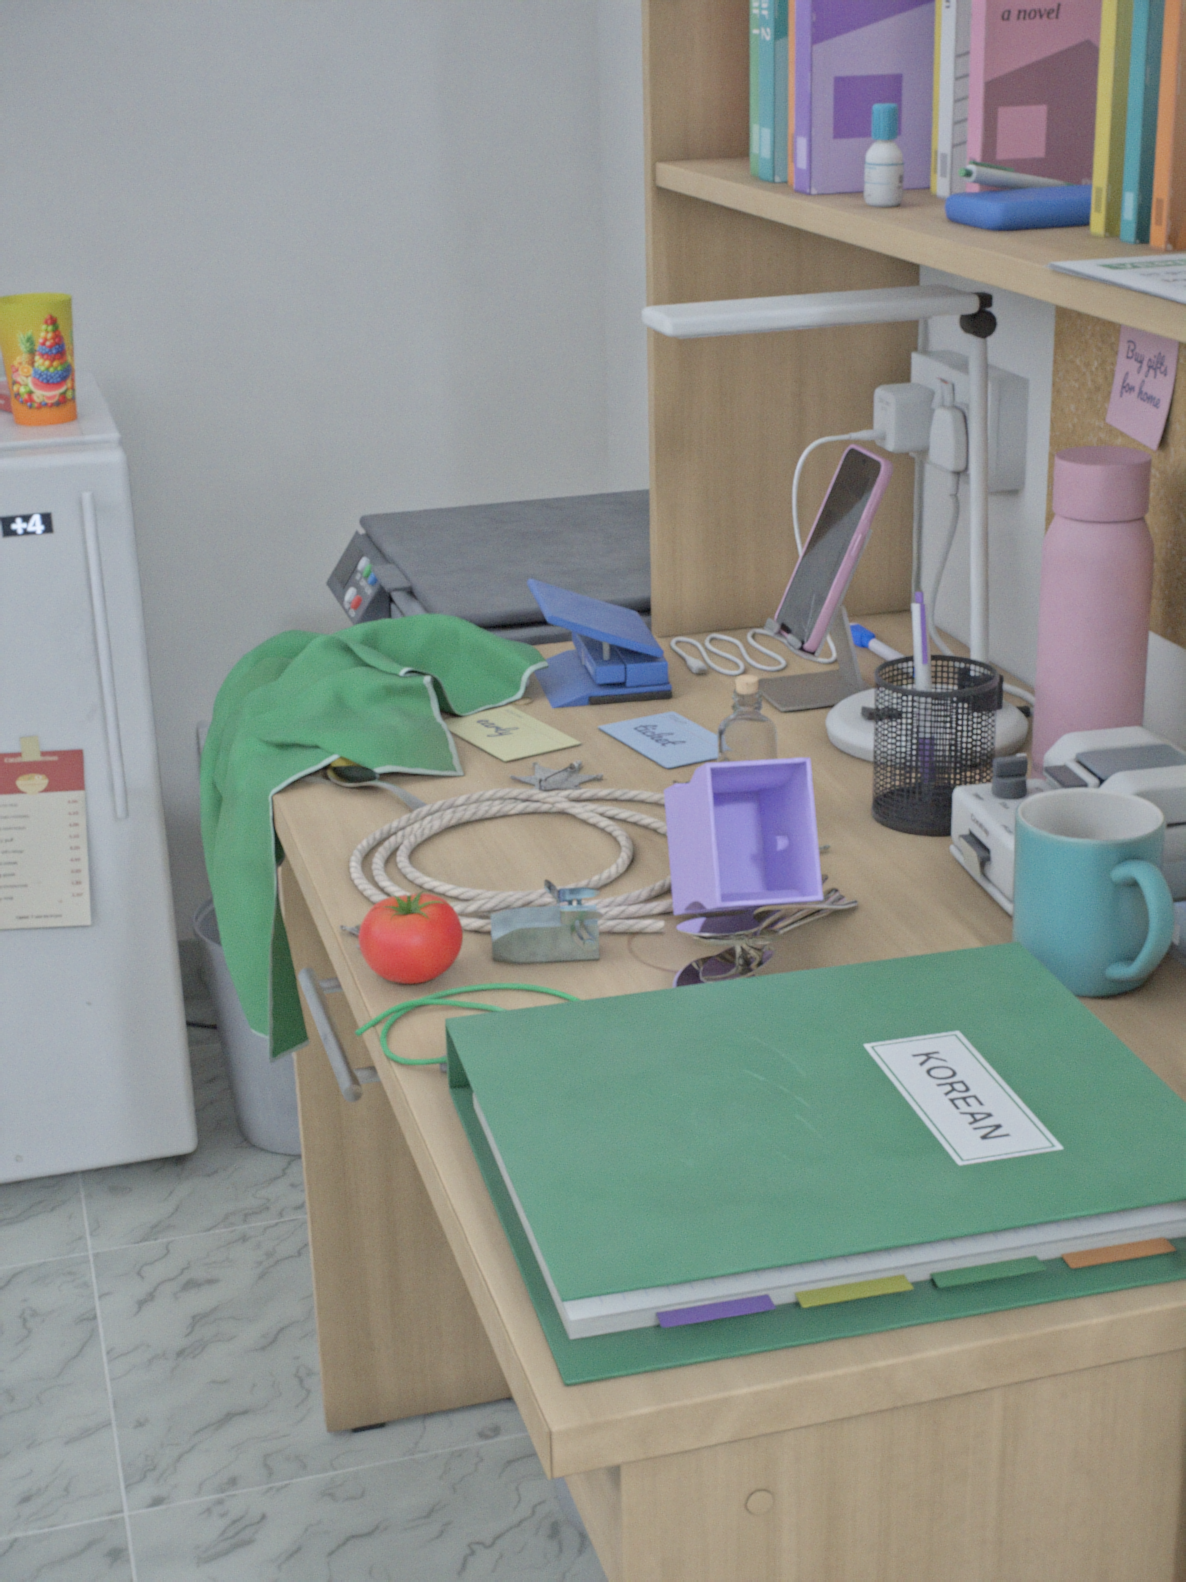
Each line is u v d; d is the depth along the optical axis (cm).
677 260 177.6
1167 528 148.7
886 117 139.1
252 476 273.3
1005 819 134.3
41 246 257.3
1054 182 136.8
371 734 158.5
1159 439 148.3
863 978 115.9
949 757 143.3
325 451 274.7
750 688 144.3
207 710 281.8
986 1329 93.8
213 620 278.1
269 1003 159.9
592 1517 97.8
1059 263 112.8
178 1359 218.7
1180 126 116.0
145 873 235.1
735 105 174.7
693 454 183.6
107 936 236.3
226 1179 250.6
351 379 272.6
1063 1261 98.0
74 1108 242.0
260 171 261.3
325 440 274.3
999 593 179.1
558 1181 97.6
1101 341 154.2
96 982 237.7
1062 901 120.6
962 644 184.5
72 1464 203.9
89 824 231.5
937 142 145.7
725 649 184.8
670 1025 111.4
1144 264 111.7
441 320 273.2
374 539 214.0
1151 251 118.5
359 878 139.3
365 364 272.4
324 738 158.8
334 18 257.7
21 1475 202.6
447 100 264.4
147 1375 216.4
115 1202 246.6
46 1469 203.3
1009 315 171.4
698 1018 112.1
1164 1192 95.5
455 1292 204.6
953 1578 97.6
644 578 196.4
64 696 226.2
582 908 129.4
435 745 159.8
